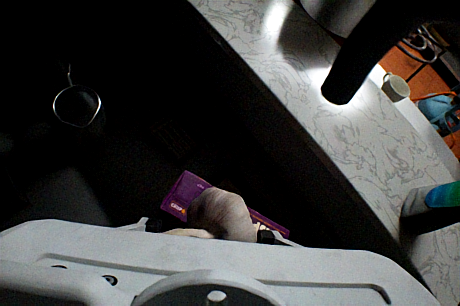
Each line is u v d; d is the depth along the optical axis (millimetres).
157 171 524
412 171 380
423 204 315
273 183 542
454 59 2335
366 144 379
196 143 557
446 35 2400
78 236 117
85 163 500
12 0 452
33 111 517
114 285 87
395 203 350
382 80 815
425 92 2290
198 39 507
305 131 365
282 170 517
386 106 422
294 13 465
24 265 71
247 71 396
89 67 584
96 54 601
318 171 430
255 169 570
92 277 70
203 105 606
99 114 437
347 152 365
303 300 89
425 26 1574
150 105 578
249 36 414
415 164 387
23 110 513
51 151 494
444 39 2435
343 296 93
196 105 602
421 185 374
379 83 805
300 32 446
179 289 71
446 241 345
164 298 72
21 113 509
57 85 470
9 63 546
